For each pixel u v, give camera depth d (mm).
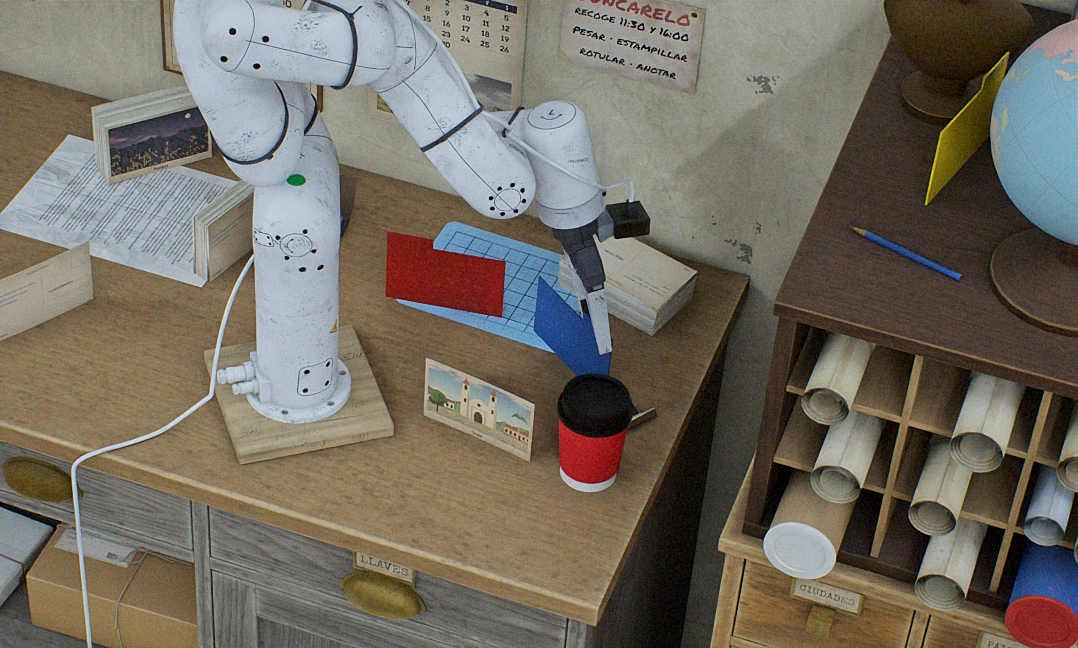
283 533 2741
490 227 3096
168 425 2769
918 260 2311
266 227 2597
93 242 3021
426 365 2770
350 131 3139
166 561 3127
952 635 2453
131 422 2783
